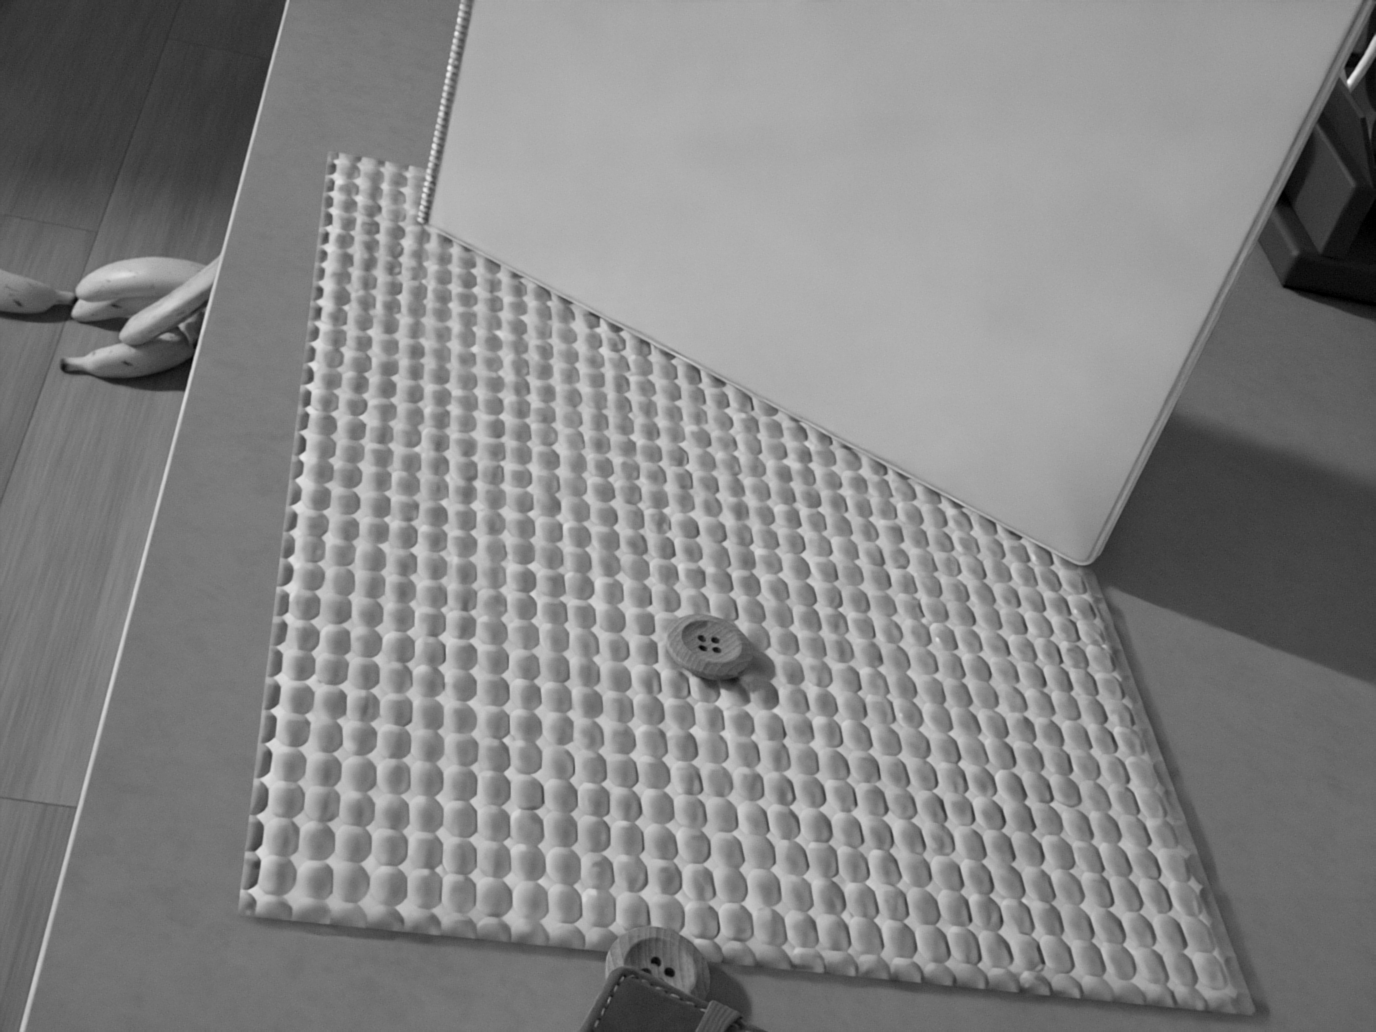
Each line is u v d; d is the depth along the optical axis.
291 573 0.553
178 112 2.243
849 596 0.613
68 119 2.173
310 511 0.576
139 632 0.525
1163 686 0.617
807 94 0.618
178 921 0.457
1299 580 0.683
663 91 0.641
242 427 0.603
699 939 0.487
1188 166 0.571
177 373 1.870
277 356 0.635
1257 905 0.551
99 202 2.062
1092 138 0.581
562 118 0.664
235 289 0.659
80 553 1.649
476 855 0.491
